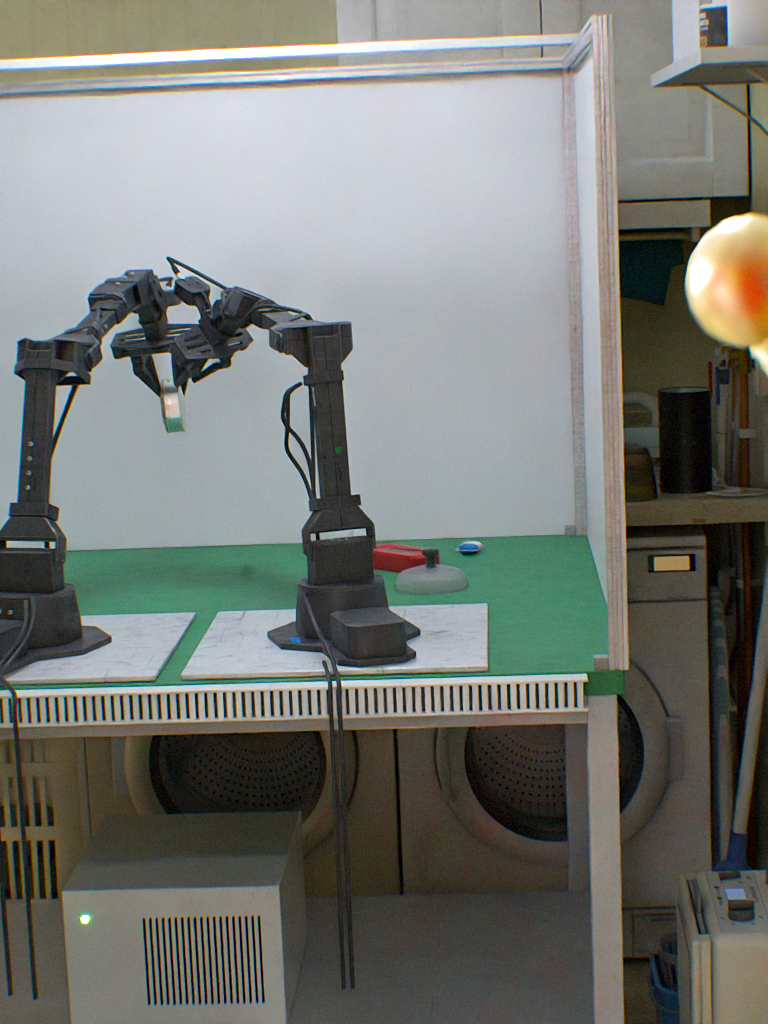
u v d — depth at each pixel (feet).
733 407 14.128
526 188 12.429
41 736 9.484
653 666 13.392
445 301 12.554
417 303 12.563
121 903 10.894
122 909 10.899
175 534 12.848
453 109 12.376
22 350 10.231
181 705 9.297
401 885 13.885
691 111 13.824
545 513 12.726
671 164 13.875
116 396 12.732
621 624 9.252
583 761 12.785
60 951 12.232
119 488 12.819
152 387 11.500
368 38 13.832
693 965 9.746
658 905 13.637
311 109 12.413
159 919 10.898
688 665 13.381
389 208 12.483
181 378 11.257
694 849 13.568
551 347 12.568
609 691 9.301
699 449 13.258
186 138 12.472
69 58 11.111
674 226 13.923
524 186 12.427
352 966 9.338
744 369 13.628
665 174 13.887
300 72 12.320
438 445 12.691
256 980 10.925
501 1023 10.943
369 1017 11.093
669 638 13.359
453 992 11.385
